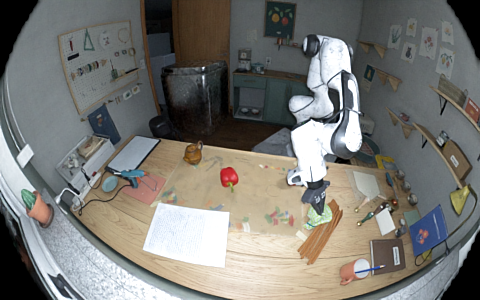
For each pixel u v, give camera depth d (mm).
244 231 484
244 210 550
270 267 383
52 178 530
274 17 1677
